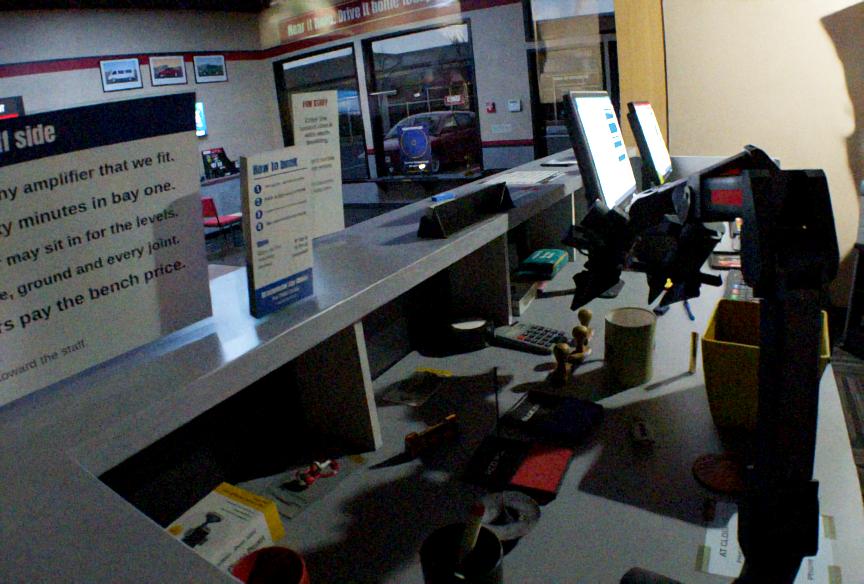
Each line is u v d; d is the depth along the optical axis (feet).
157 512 2.186
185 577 0.883
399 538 2.124
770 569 1.464
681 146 10.636
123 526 1.020
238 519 2.025
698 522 1.965
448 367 3.596
